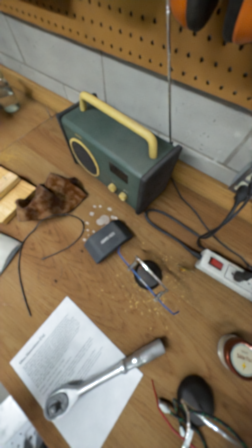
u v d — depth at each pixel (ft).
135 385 1.056
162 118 1.359
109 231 1.362
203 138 1.267
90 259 1.390
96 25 1.062
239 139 1.114
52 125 2.085
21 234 1.482
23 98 2.318
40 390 1.045
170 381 1.067
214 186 1.462
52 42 1.480
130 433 0.970
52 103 2.101
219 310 1.235
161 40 0.910
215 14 0.723
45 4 1.170
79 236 1.463
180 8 0.548
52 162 1.832
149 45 0.962
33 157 1.862
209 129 1.189
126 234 1.373
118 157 1.137
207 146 1.296
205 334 1.172
